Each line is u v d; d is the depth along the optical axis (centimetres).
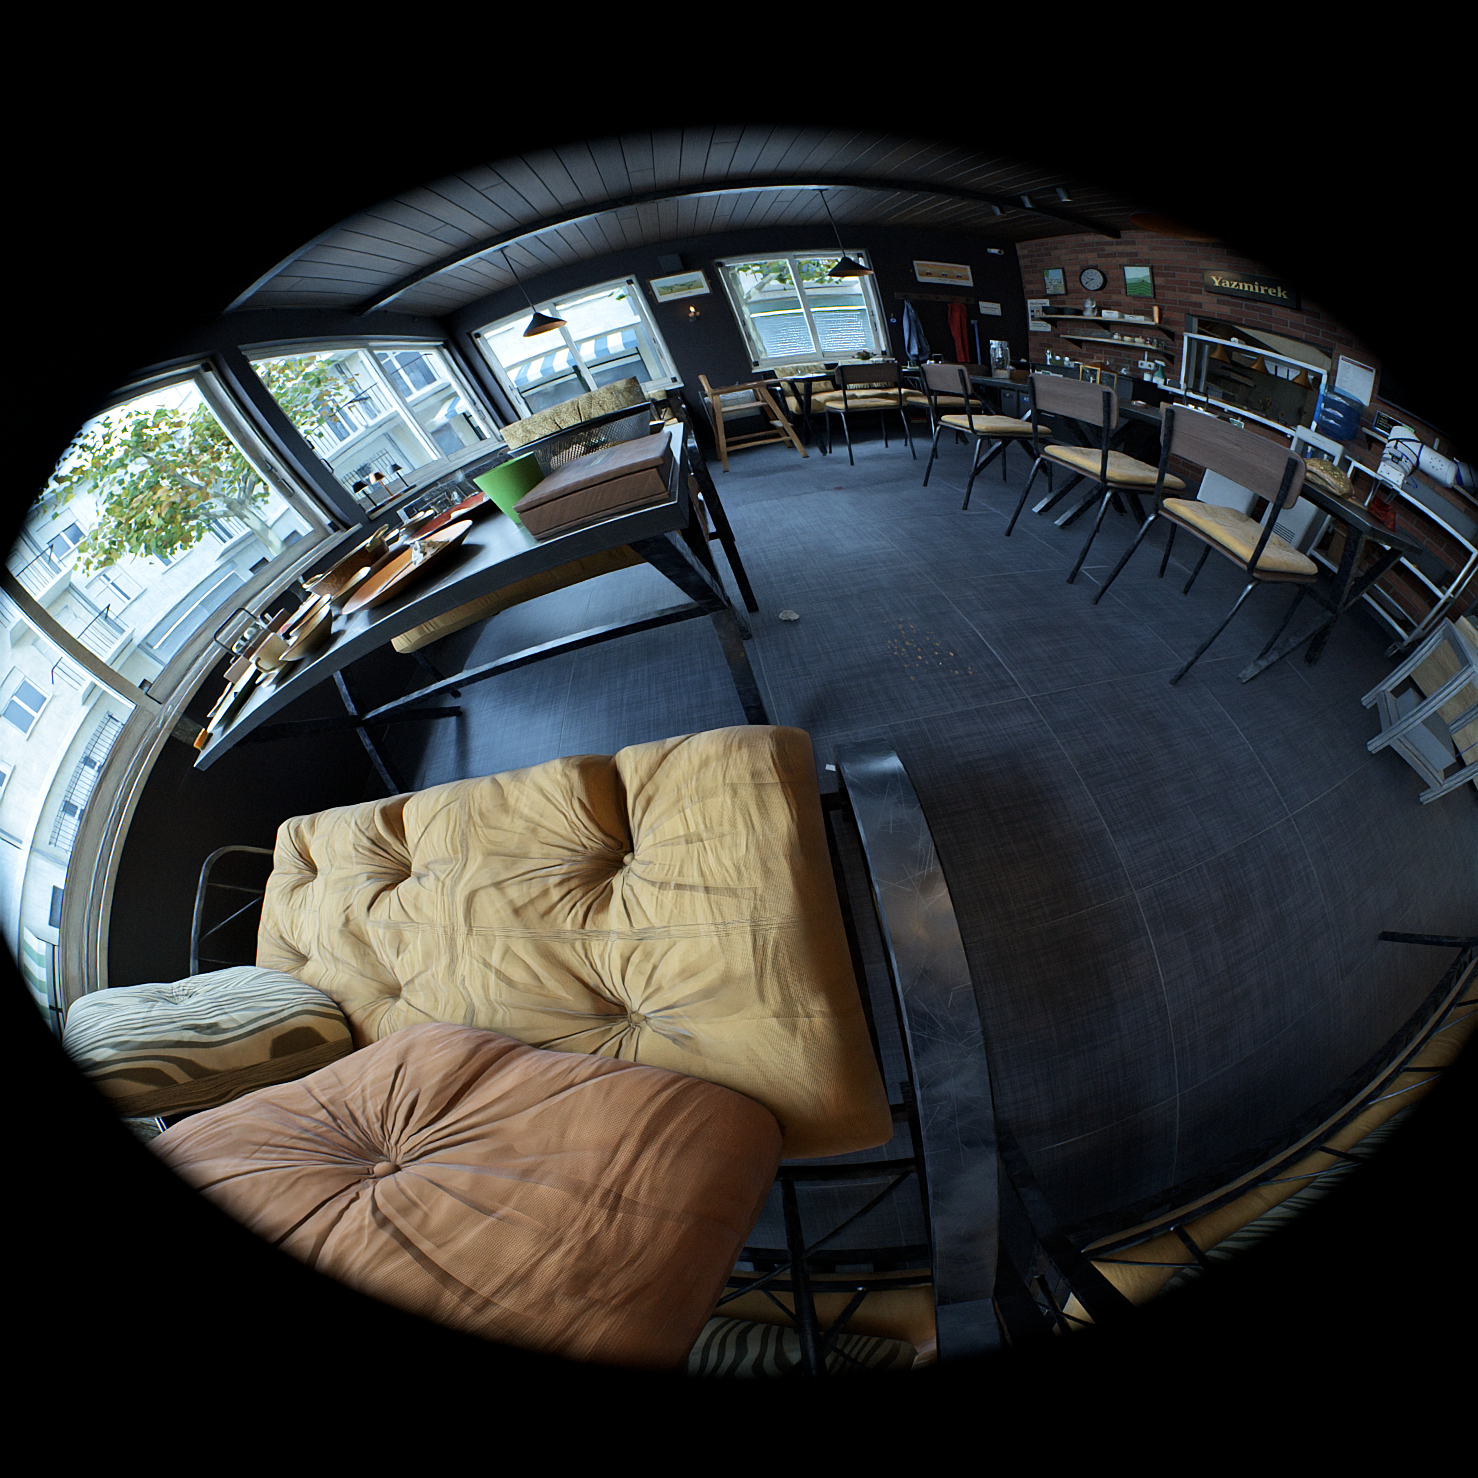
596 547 29.7
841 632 116.9
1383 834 36.8
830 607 124.4
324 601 43.2
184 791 46.4
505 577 30.4
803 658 113.6
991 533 137.0
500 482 29.2
